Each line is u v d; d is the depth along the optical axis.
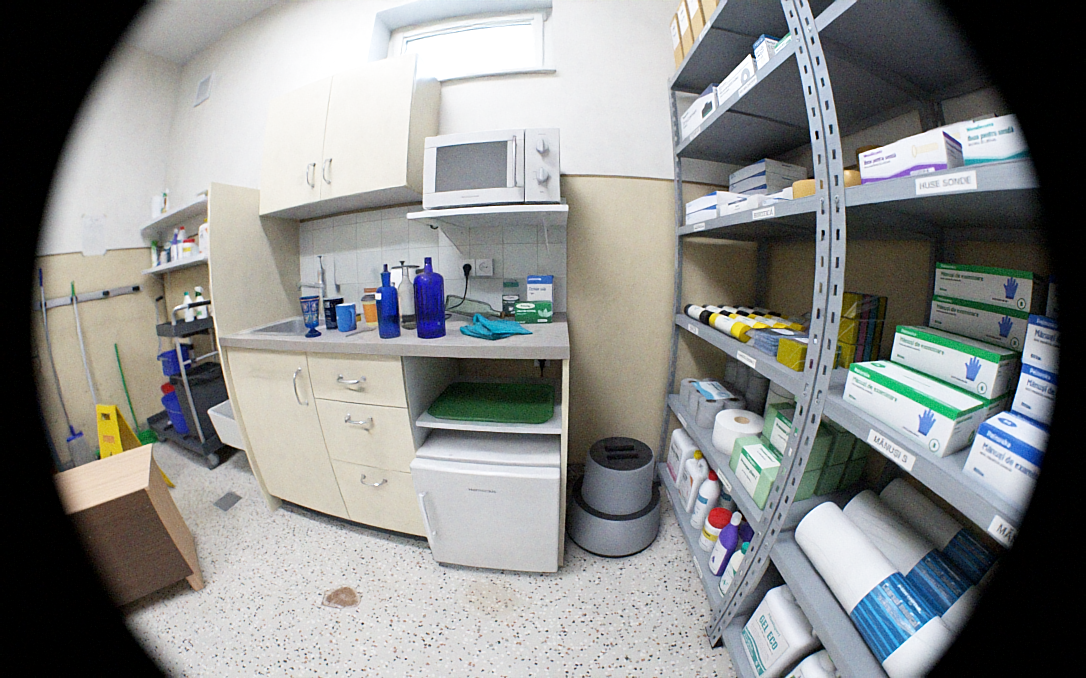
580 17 1.167
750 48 0.793
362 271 1.458
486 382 1.393
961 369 0.256
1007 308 0.205
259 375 0.988
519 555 0.987
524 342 0.916
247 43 1.175
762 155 1.131
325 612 0.713
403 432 0.986
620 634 0.752
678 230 1.303
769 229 1.032
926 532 0.315
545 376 1.522
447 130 1.319
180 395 1.191
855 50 0.344
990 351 0.203
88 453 0.715
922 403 0.263
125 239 1.130
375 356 0.939
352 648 0.611
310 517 1.162
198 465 1.254
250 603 0.623
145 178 1.203
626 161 1.317
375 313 1.146
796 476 0.515
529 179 0.988
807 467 0.628
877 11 0.217
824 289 0.475
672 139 1.249
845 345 0.593
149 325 1.426
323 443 1.023
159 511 0.527
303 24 1.168
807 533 0.469
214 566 0.694
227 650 0.409
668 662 0.622
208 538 0.810
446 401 1.179
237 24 1.117
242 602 0.610
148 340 1.414
